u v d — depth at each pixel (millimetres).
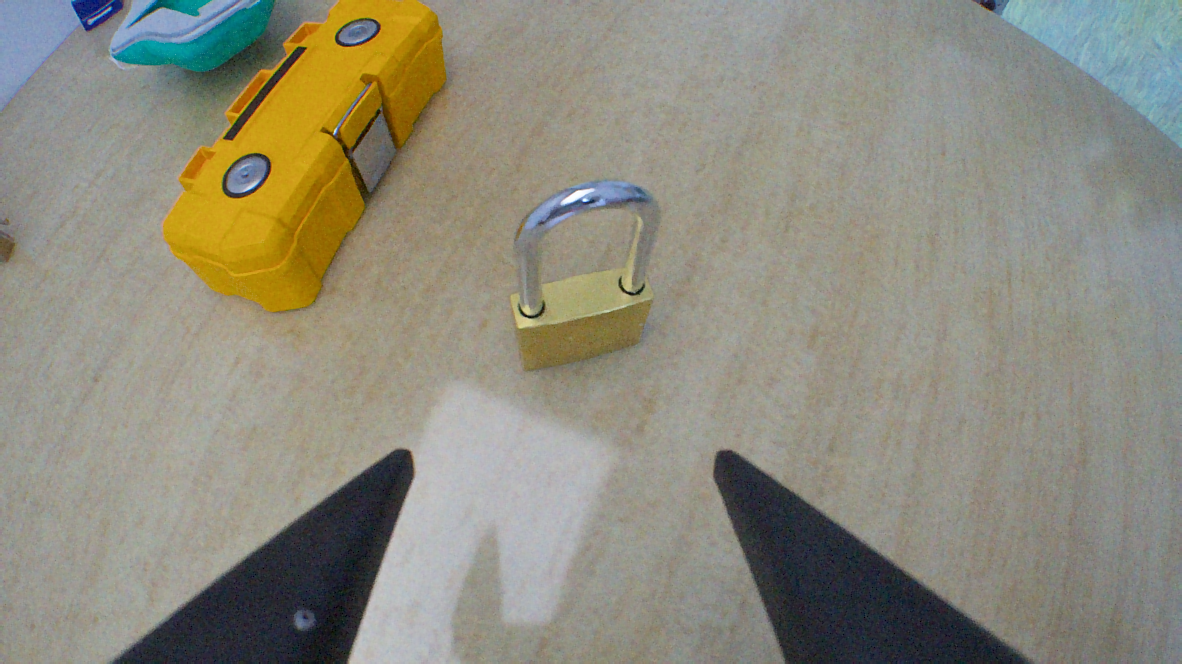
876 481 224
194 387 213
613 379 234
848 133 312
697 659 189
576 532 207
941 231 288
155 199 253
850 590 76
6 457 179
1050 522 219
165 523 186
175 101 287
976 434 237
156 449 199
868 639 65
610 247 261
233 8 244
